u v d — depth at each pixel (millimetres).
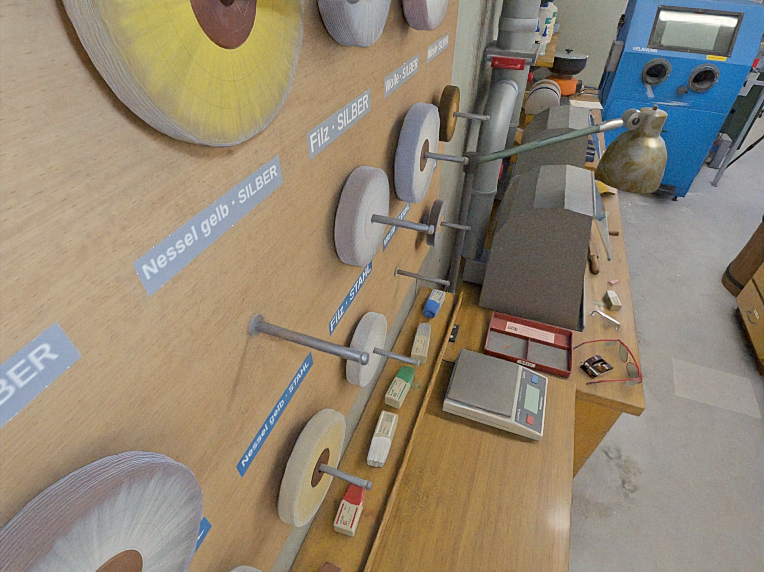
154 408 221
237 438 314
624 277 1496
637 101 3248
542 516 835
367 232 404
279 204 292
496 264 1250
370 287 556
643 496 1709
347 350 276
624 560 1528
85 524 153
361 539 614
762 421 1965
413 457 934
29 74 128
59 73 137
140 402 210
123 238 178
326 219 373
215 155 220
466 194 961
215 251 239
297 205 317
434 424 997
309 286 373
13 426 150
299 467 373
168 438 237
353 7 266
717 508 1662
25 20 123
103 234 168
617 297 1375
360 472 693
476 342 1261
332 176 363
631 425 1964
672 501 1690
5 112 125
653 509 1668
